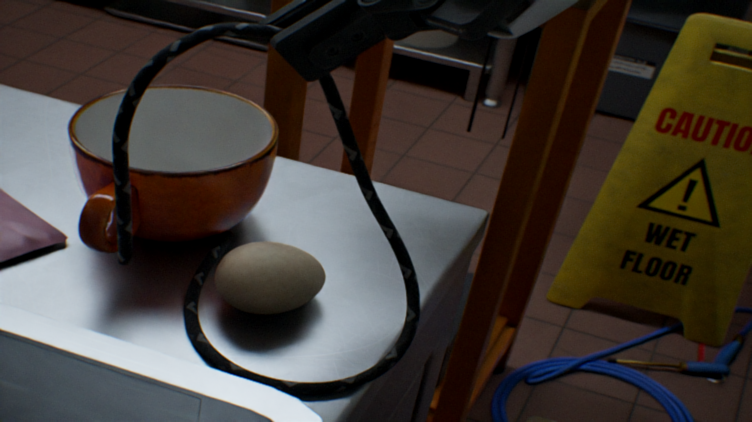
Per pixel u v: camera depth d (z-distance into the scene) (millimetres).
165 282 574
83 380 396
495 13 434
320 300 573
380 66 1463
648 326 1900
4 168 652
